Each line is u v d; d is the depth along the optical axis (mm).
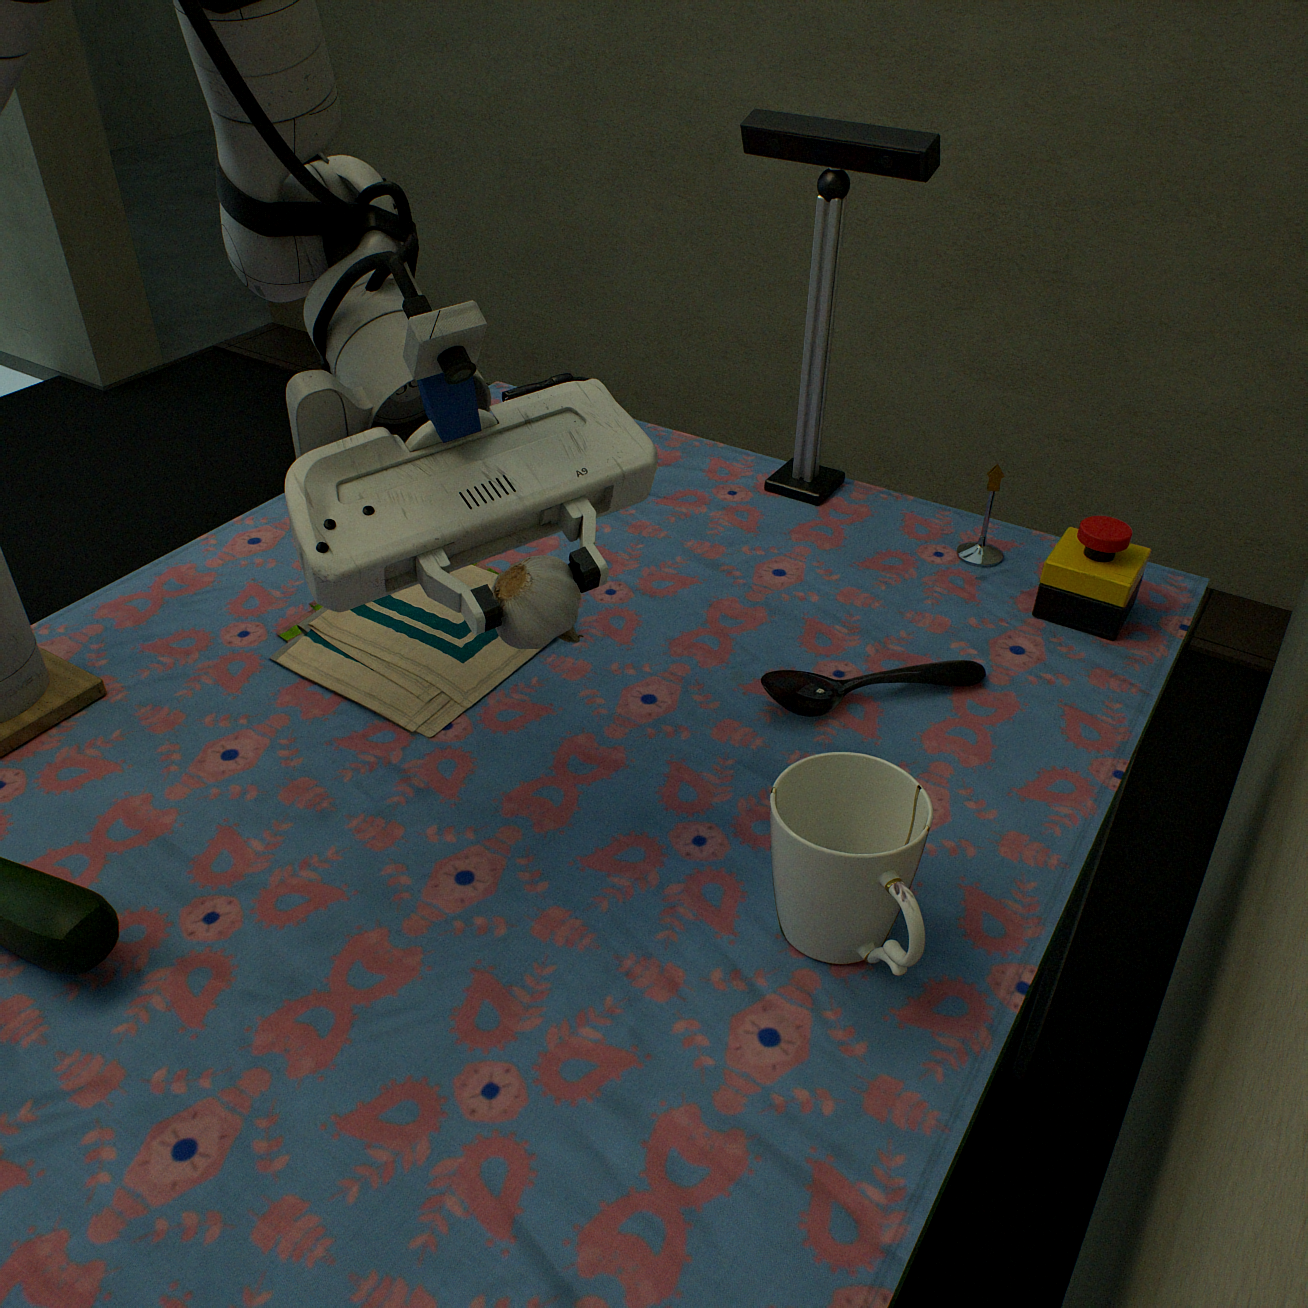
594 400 640
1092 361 2217
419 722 818
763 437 2723
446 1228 528
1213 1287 413
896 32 2113
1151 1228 667
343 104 2916
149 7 5229
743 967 650
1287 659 1688
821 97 2248
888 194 2271
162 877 701
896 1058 602
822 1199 540
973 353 2339
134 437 2866
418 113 2802
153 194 4684
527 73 2580
